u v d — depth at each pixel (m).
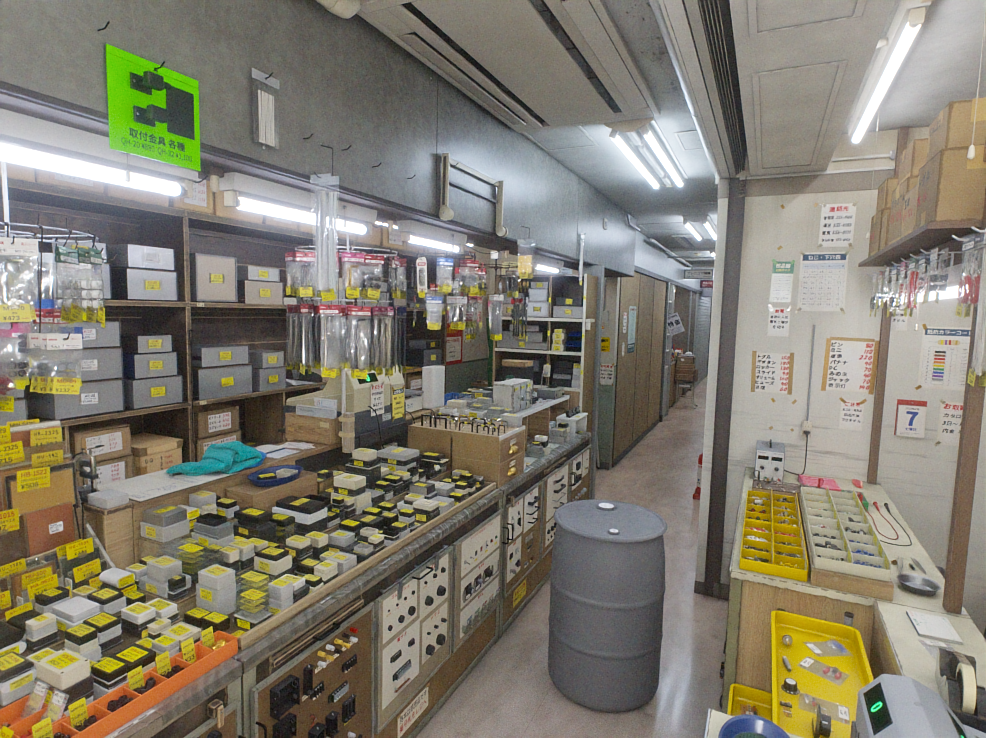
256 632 1.433
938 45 1.878
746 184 3.009
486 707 2.298
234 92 1.381
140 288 2.459
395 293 2.365
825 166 2.768
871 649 1.666
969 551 2.720
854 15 1.375
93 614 1.386
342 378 2.504
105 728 1.108
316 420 2.517
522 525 2.925
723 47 1.664
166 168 1.366
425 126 2.132
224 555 1.656
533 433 3.807
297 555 1.786
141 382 2.484
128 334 2.543
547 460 3.263
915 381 2.760
